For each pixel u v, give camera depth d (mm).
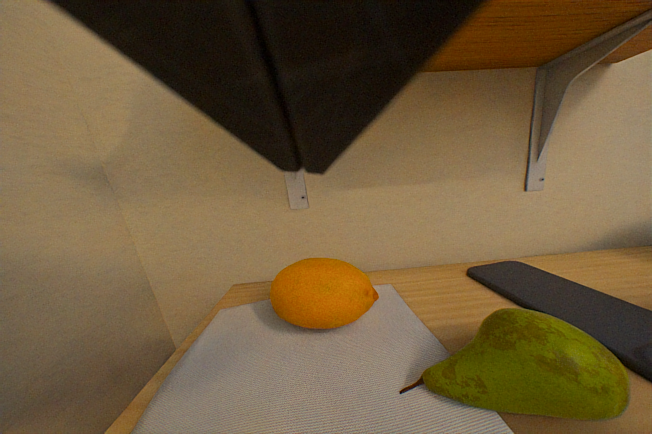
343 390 123
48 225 188
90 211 222
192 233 266
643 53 250
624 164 282
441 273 255
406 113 249
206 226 265
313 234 277
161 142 239
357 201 270
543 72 244
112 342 225
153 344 272
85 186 220
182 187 252
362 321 180
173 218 260
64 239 197
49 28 207
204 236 268
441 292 216
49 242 187
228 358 151
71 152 212
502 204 285
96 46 213
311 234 277
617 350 130
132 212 255
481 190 278
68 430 182
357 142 253
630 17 167
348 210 273
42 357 173
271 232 273
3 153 167
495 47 196
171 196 254
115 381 223
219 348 161
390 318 181
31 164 182
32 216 178
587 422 101
